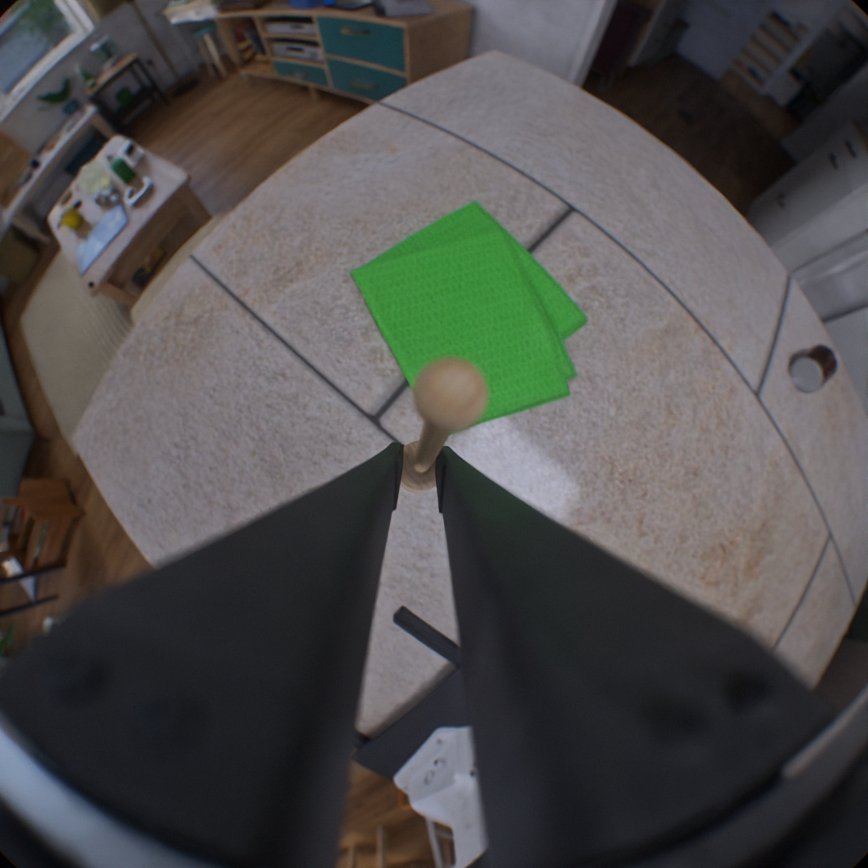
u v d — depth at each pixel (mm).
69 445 1086
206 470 399
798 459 421
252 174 1198
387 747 351
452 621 393
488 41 797
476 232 423
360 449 406
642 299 430
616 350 423
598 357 421
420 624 375
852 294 582
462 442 409
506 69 470
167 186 738
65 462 1079
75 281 1140
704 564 404
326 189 432
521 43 743
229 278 419
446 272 410
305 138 1219
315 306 418
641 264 435
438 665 388
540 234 433
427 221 430
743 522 410
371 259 424
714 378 425
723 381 426
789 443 423
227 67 1291
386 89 959
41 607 1002
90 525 1064
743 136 1362
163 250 1029
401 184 435
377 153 440
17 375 1097
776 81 1229
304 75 1010
